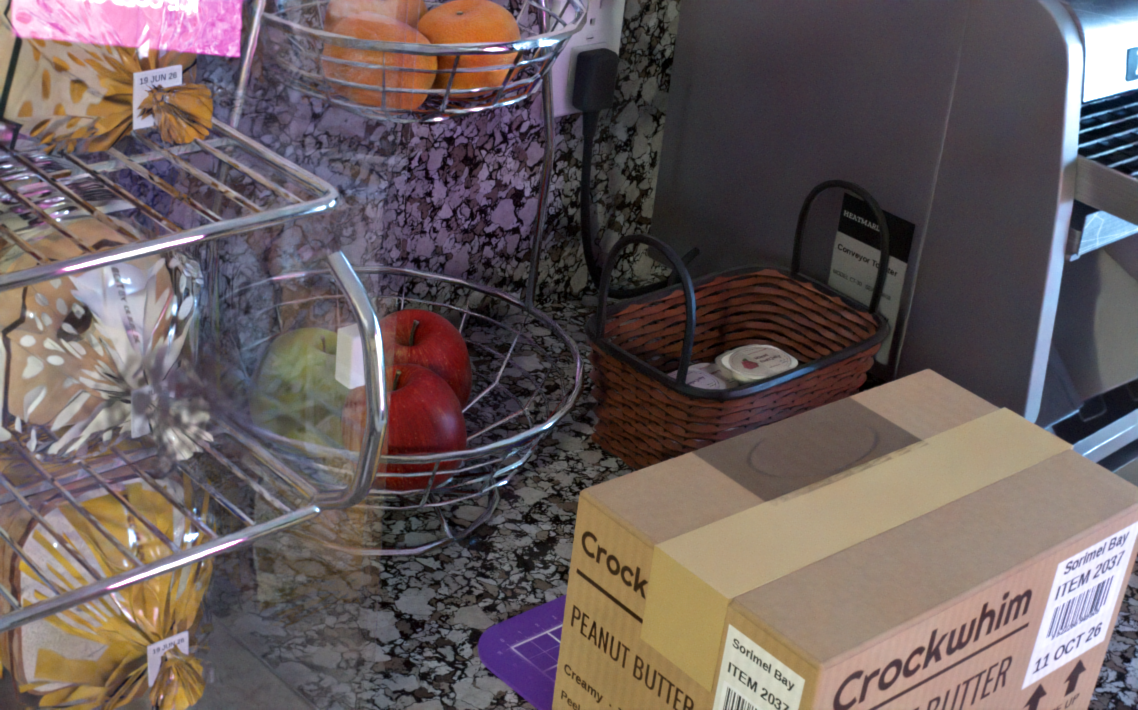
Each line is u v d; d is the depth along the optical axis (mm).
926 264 1134
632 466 1091
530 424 1042
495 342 1237
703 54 1236
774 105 1198
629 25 1242
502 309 1268
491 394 1167
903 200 1135
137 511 732
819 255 1201
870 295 1175
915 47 1098
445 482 1008
